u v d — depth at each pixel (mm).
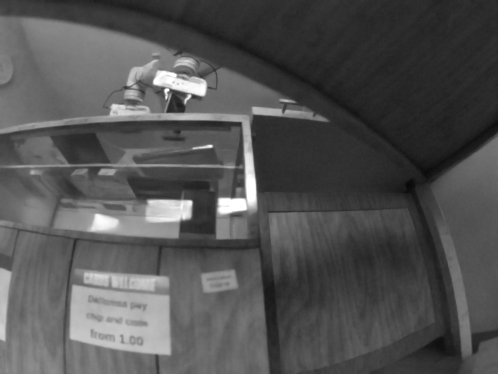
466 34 185
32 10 124
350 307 626
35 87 1650
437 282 683
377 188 1005
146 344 294
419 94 314
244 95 2481
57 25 1301
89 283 329
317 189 972
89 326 286
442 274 666
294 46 259
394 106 346
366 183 952
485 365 117
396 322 597
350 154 756
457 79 267
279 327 578
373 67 279
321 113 333
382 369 676
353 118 354
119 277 349
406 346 537
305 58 275
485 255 532
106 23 178
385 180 939
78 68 1814
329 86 317
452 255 425
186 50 231
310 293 645
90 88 2085
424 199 870
